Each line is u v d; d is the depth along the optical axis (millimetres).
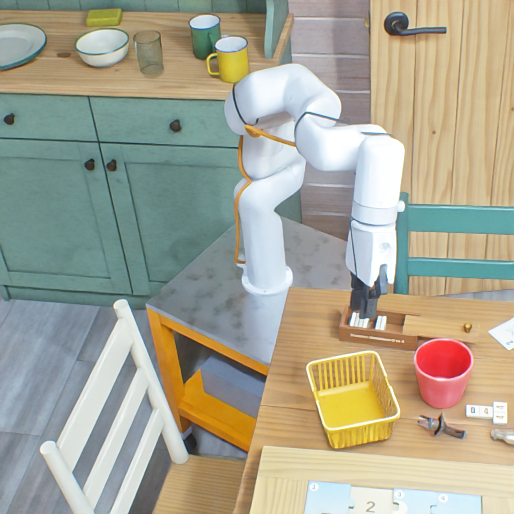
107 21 2786
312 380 1852
